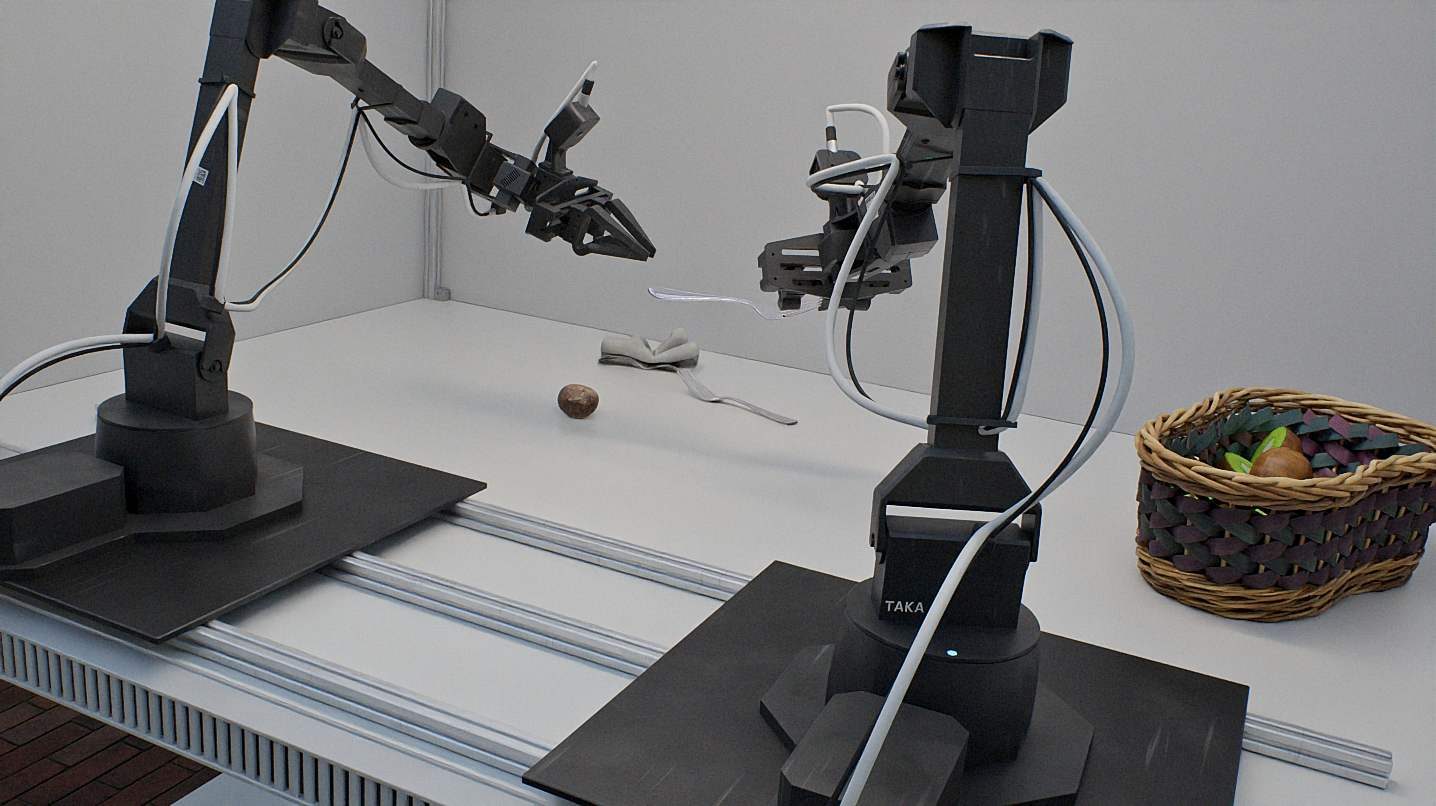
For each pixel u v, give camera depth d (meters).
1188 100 1.482
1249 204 1.479
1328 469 1.303
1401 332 1.439
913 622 0.780
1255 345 1.511
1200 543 1.066
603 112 1.828
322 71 1.141
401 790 0.758
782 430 1.499
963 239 0.755
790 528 1.201
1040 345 1.625
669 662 0.874
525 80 1.873
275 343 1.688
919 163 0.911
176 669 0.867
